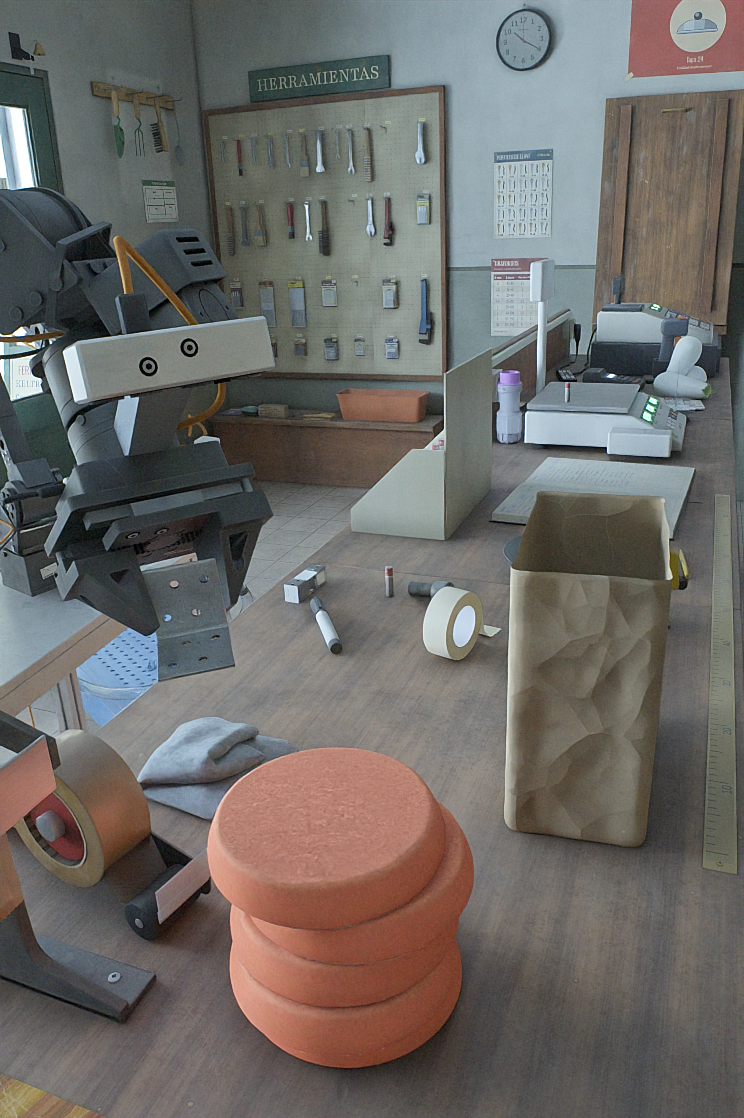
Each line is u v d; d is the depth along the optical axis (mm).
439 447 1562
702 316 4006
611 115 3966
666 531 715
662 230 3991
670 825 711
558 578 619
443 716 887
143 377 364
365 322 4797
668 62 3843
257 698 936
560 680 649
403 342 4759
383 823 510
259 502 467
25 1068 518
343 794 538
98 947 610
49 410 3891
